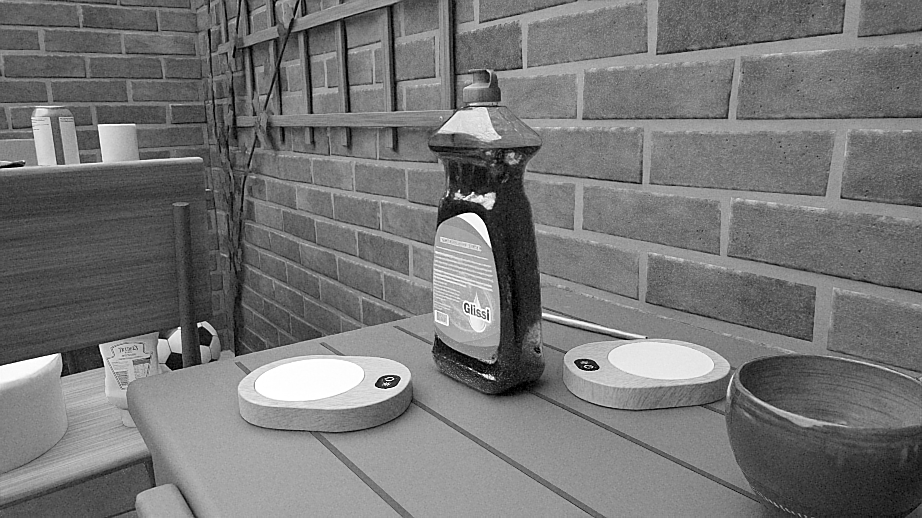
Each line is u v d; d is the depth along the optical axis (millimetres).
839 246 625
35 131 1133
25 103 1960
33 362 797
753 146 683
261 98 1823
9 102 1936
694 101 730
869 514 316
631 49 790
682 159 754
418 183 1218
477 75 540
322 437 492
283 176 1762
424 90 1160
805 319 664
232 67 1864
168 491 433
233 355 2393
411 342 697
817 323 656
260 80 1803
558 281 955
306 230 1690
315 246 1662
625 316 772
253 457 465
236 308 2248
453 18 1065
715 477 428
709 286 749
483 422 513
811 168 638
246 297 2194
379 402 507
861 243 608
